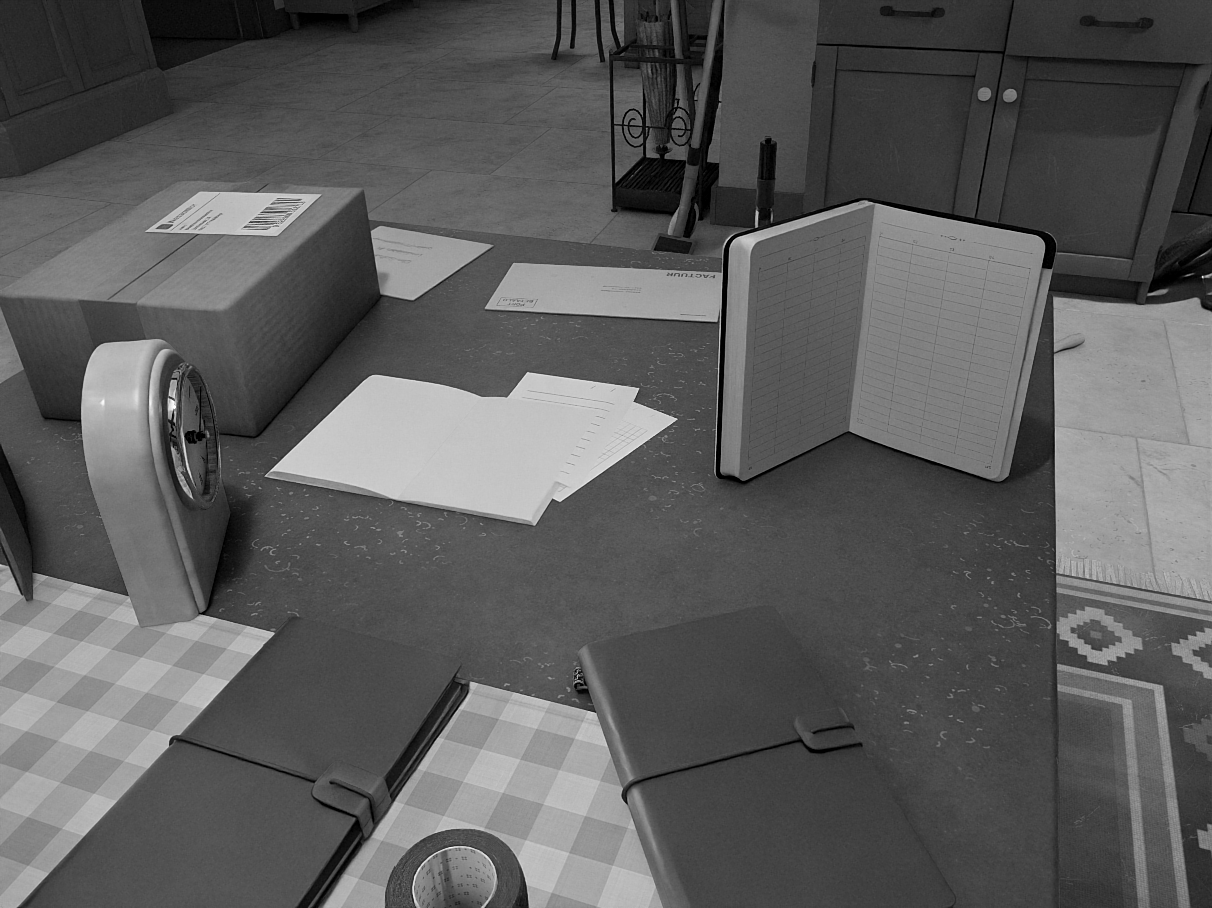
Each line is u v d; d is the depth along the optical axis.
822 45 2.616
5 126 3.791
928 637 0.602
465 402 0.836
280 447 0.794
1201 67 2.367
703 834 0.475
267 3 5.765
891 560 0.661
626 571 0.660
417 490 0.735
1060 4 2.365
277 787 0.504
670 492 0.730
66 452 0.797
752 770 0.504
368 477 0.745
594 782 0.522
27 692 0.586
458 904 0.425
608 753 0.537
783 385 0.715
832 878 0.454
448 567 0.668
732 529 0.693
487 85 4.806
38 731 0.561
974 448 0.724
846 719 0.526
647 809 0.488
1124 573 1.828
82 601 0.650
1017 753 0.531
